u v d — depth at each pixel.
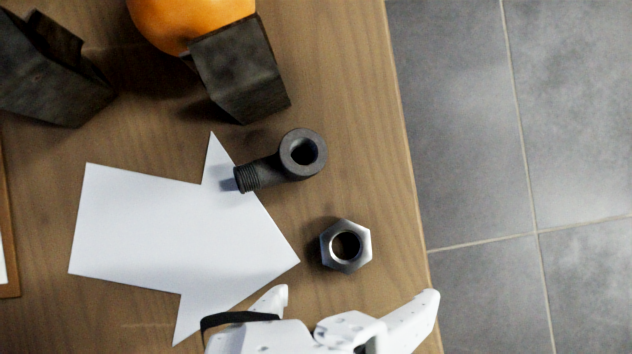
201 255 0.362
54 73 0.274
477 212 1.175
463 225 1.176
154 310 0.365
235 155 0.360
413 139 1.160
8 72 0.255
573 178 1.179
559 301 1.195
